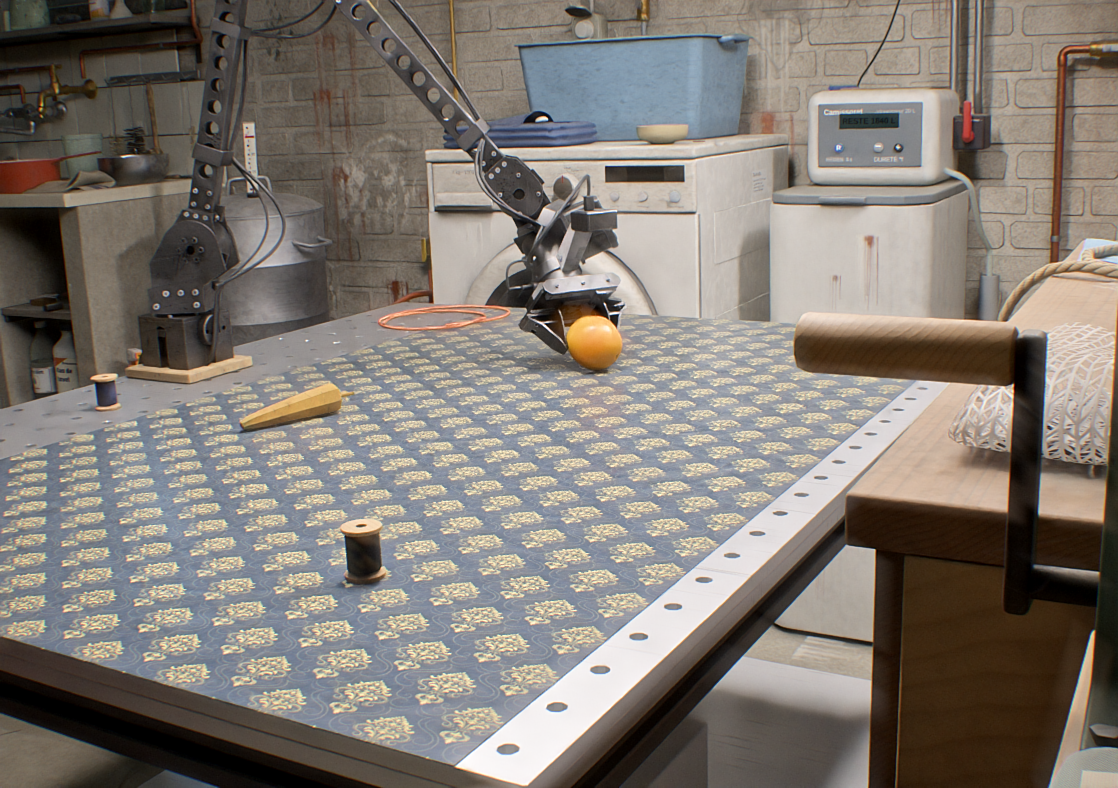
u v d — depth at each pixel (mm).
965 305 2736
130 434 1329
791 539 948
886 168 2461
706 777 1408
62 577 919
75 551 974
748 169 2540
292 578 902
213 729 729
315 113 3462
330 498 1085
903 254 2301
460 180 2533
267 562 936
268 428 1332
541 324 1535
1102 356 646
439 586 877
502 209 1570
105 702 777
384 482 1125
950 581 591
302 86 3462
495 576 892
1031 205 2625
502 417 1340
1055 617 570
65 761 2176
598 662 751
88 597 879
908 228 2287
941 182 2553
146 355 1619
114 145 3767
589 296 1572
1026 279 1283
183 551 966
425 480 1126
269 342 1832
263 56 3504
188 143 3693
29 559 959
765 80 2841
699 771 1387
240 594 875
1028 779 593
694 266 2336
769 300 2713
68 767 2156
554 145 2427
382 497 1082
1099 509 566
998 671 589
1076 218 2588
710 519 993
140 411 1437
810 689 1844
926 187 2447
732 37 2550
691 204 2307
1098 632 424
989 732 598
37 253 3528
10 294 3458
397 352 1715
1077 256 1398
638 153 2335
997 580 580
